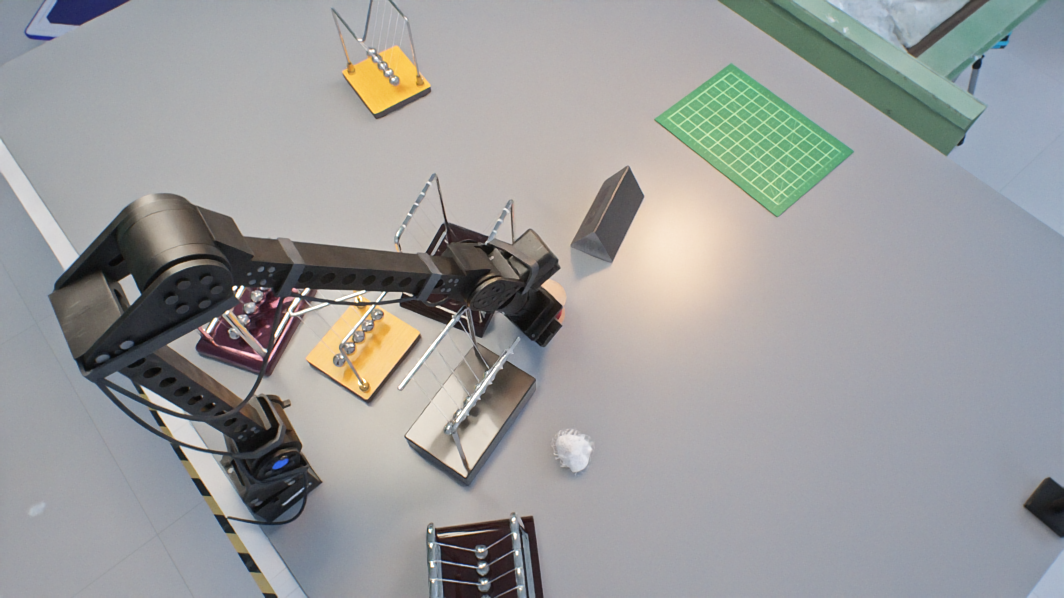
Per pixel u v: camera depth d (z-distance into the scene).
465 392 1.026
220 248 0.561
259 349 1.047
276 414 0.852
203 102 1.354
